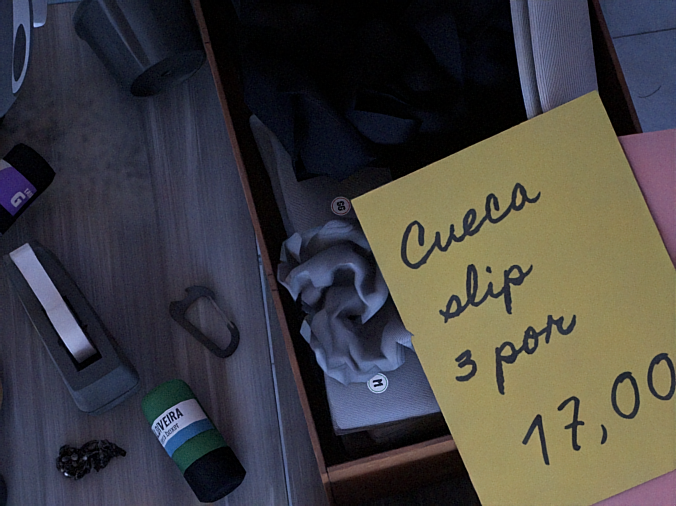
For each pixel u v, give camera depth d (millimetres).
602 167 928
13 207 1128
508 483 932
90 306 1115
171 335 1143
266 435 1124
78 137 1179
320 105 903
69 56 1196
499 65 946
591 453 927
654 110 1889
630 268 927
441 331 939
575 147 929
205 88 1188
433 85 928
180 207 1166
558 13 963
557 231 931
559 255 931
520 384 933
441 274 939
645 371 925
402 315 942
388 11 980
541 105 932
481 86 965
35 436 1126
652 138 928
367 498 1092
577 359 929
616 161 927
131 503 1114
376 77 952
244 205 1166
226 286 1151
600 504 928
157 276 1153
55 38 1199
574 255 931
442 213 938
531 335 933
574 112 928
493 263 936
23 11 692
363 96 921
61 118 1184
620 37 1911
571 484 928
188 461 1077
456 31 910
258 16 961
